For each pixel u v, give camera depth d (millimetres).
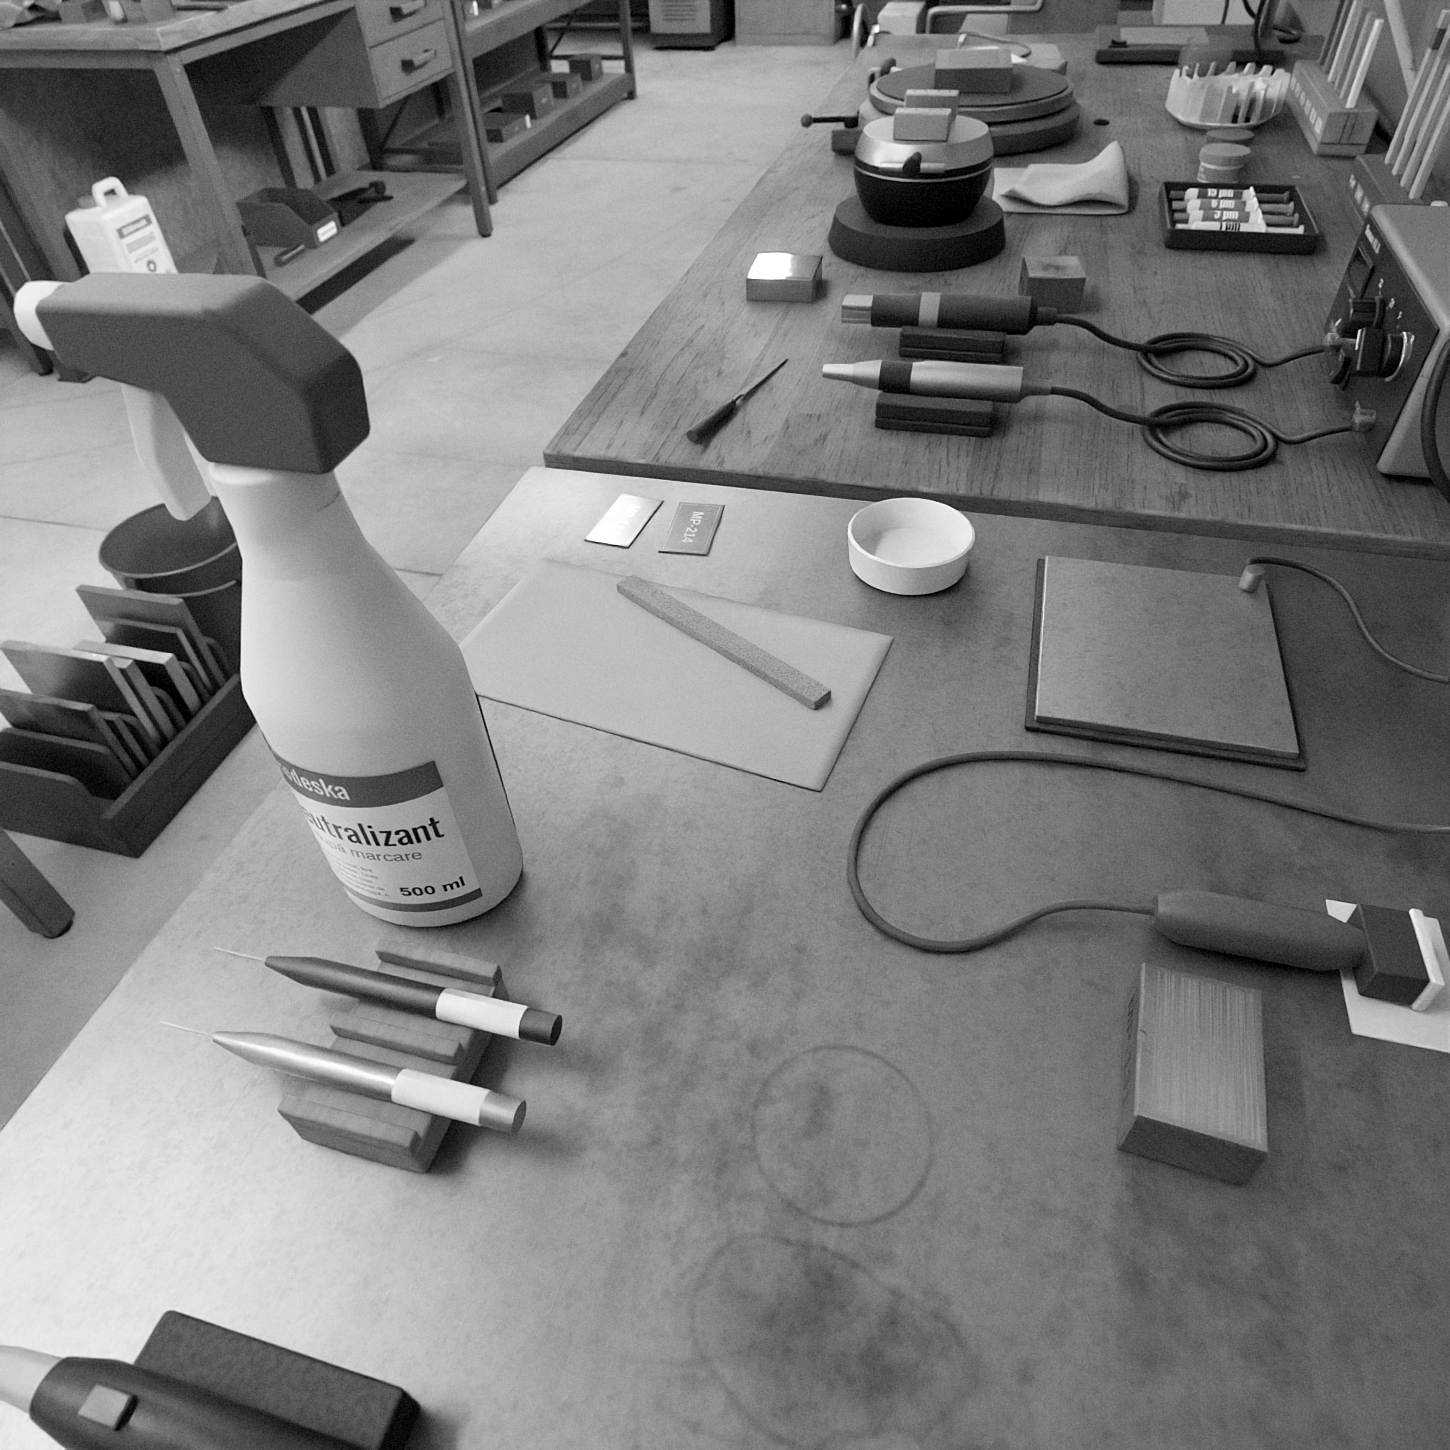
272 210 2945
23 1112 355
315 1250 317
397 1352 295
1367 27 1067
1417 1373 280
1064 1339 290
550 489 653
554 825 442
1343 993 366
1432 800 430
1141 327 797
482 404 2633
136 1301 308
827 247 961
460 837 372
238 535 299
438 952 368
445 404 2643
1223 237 900
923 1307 297
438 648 333
